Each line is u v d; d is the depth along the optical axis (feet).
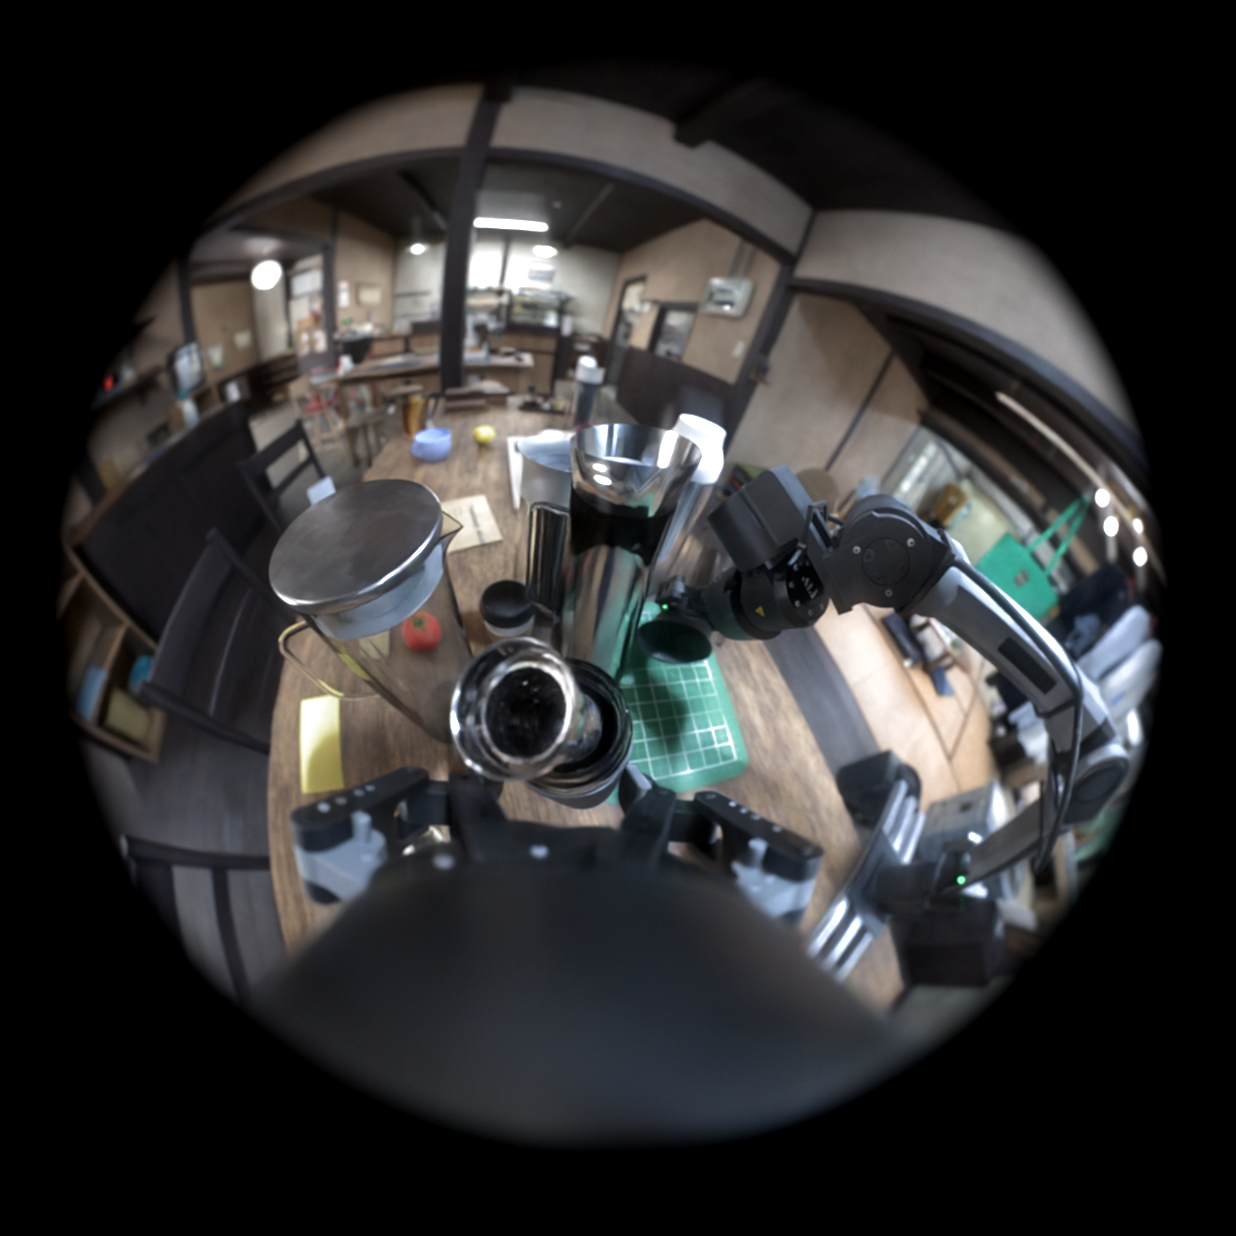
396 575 0.343
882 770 2.447
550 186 3.434
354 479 5.056
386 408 8.207
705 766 1.109
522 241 8.110
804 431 6.786
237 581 2.730
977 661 7.086
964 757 3.690
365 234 3.560
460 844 0.168
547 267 9.697
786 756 1.201
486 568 1.544
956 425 5.352
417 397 2.300
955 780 3.248
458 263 2.453
